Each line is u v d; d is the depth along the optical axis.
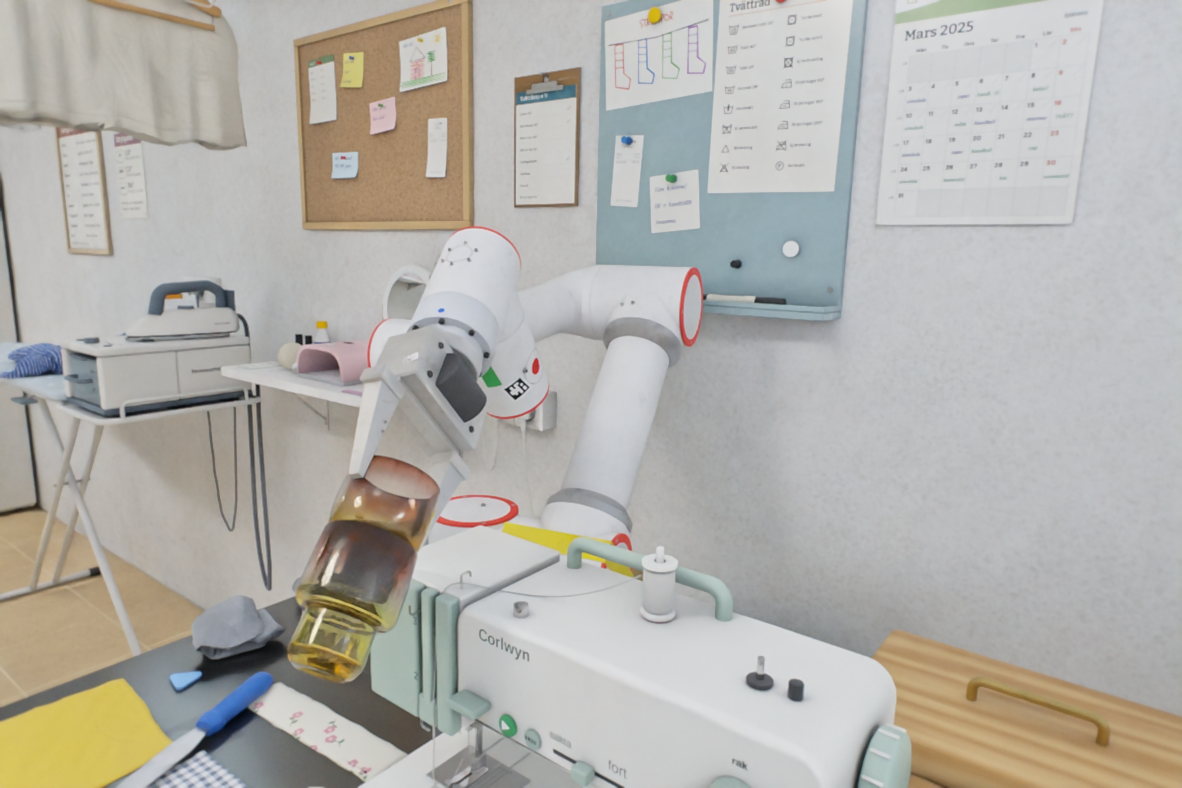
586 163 1.392
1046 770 0.656
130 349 1.761
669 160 1.270
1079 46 0.913
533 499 1.595
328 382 1.671
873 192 1.088
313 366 1.769
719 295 1.198
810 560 1.227
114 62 1.327
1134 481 0.944
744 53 1.164
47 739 0.857
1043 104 0.944
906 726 0.713
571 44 1.376
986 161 0.990
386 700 0.948
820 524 1.208
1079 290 0.952
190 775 0.805
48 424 2.501
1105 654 0.989
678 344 1.068
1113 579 0.972
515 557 0.675
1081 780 0.644
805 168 1.130
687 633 0.546
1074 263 0.951
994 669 0.815
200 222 2.307
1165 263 0.896
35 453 3.590
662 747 0.479
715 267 1.245
